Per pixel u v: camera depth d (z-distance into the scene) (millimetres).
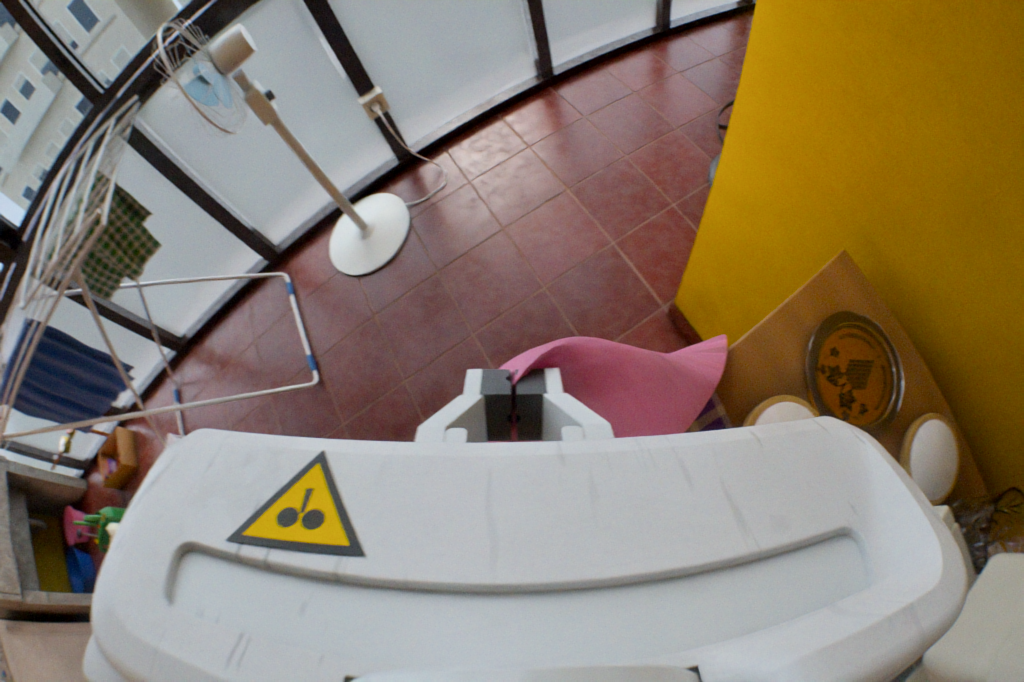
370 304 1367
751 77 421
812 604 55
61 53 373
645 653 53
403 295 1355
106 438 1409
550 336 1227
